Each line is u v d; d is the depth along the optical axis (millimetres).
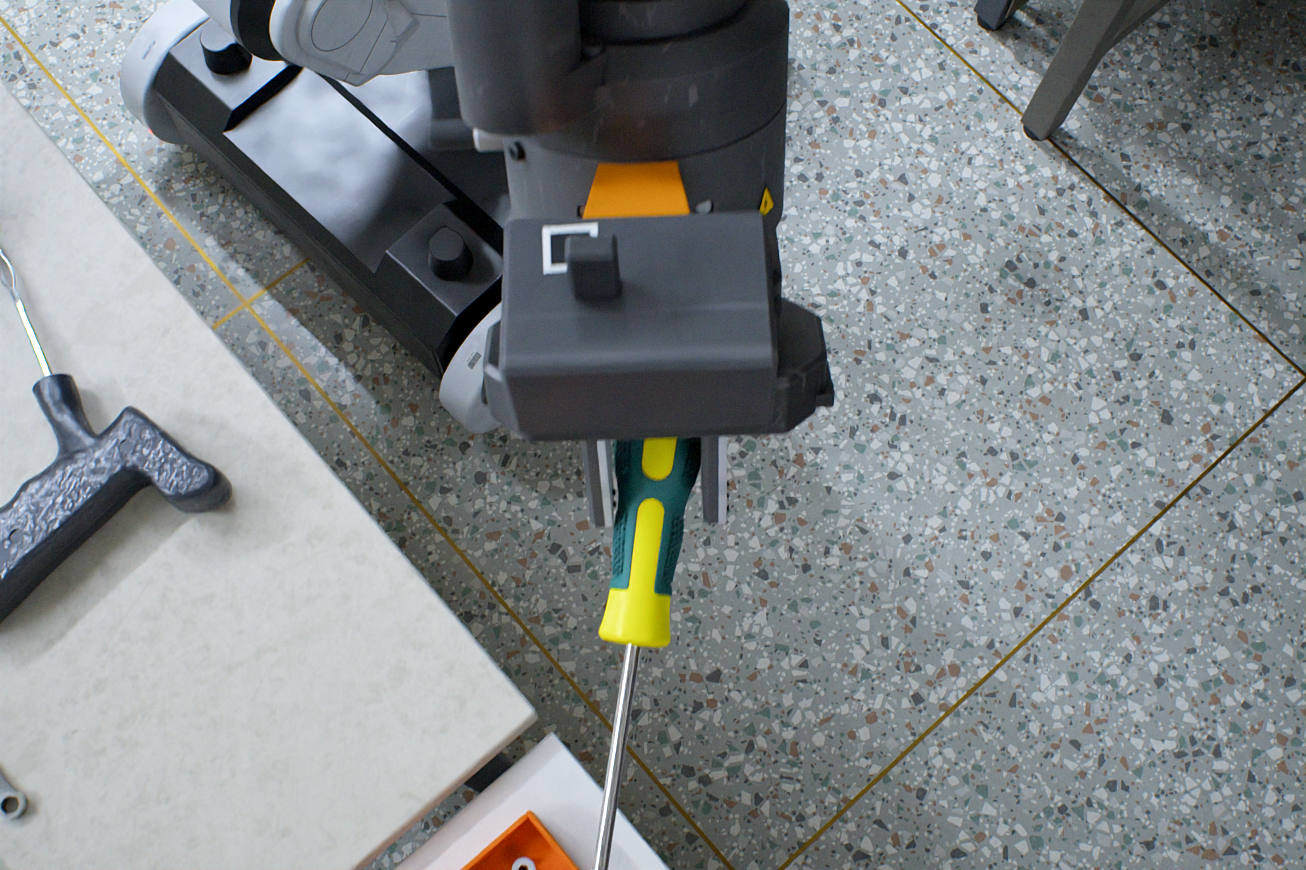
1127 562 1538
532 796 710
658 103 367
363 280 1429
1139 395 1601
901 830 1443
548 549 1528
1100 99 1723
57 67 1705
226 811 686
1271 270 1654
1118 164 1695
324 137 1467
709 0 366
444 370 1467
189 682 705
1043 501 1558
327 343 1599
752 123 386
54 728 696
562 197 395
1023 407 1593
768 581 1523
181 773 691
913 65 1732
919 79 1726
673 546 522
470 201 1459
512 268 331
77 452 714
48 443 743
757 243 332
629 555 517
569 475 1556
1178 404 1598
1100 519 1553
